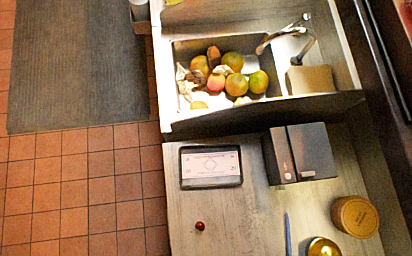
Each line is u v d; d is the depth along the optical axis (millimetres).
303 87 727
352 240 653
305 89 726
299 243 648
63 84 1584
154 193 1425
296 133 616
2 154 1463
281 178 595
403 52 424
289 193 681
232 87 832
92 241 1351
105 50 1655
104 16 1725
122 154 1480
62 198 1406
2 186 1416
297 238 652
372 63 466
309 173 575
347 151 717
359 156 706
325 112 732
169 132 729
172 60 796
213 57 833
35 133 1501
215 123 701
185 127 702
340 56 706
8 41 1662
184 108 872
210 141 715
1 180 1424
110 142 1497
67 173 1443
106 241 1353
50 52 1642
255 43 870
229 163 692
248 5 762
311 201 677
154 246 1352
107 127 1521
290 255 631
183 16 774
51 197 1406
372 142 651
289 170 600
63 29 1692
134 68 1627
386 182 619
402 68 430
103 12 1734
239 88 831
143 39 1689
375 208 623
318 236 650
